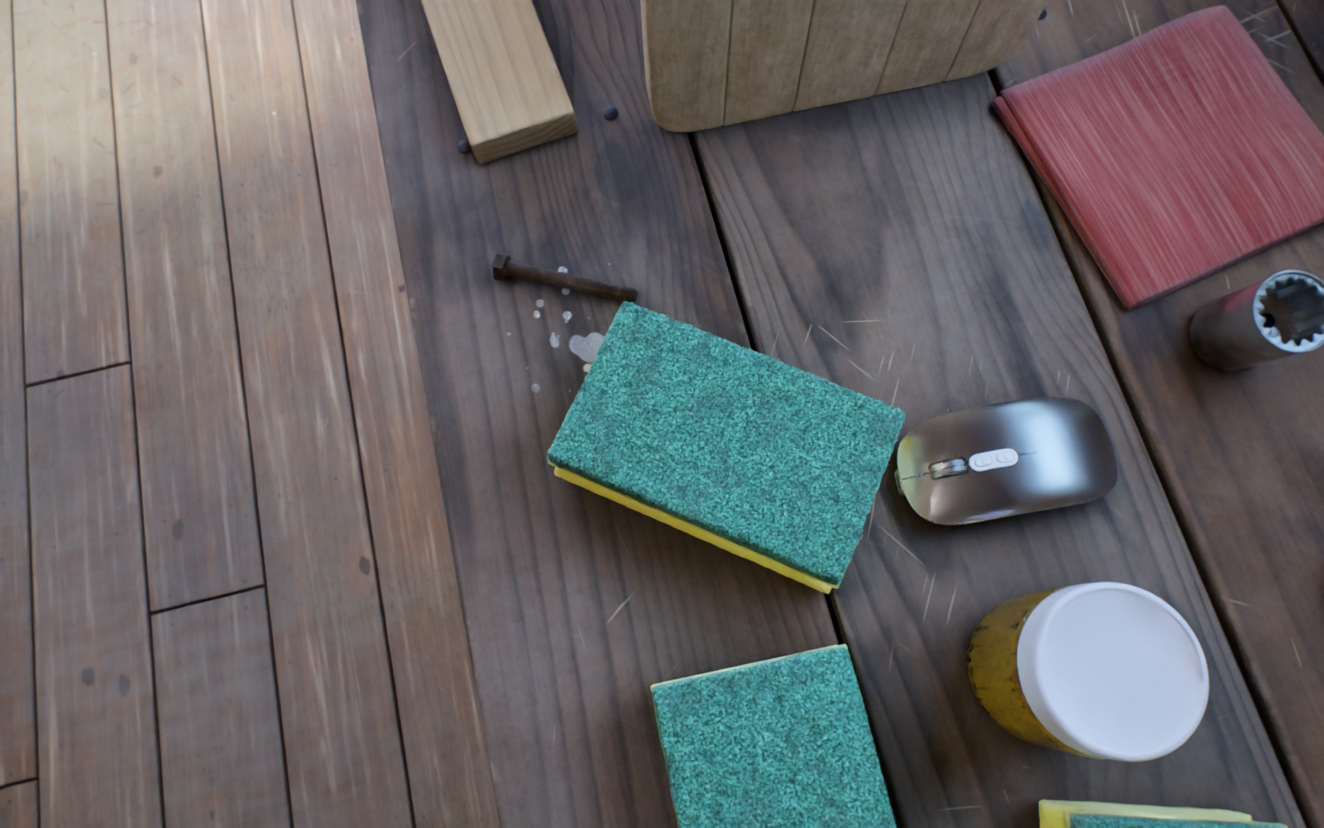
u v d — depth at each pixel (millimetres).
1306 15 484
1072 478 395
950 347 436
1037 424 401
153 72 1599
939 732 385
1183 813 353
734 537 369
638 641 401
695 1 382
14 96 1598
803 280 450
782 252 455
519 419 434
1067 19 490
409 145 482
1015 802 375
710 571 409
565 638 403
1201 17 470
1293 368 426
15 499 1374
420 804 1222
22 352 1448
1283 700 383
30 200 1530
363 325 1438
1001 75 481
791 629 400
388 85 494
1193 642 314
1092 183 451
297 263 1475
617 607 406
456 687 1266
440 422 435
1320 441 416
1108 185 450
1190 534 407
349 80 1578
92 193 1530
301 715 1263
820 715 345
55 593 1328
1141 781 376
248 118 1563
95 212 1519
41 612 1320
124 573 1333
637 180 471
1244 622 393
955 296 444
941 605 400
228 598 1316
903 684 391
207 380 1420
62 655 1301
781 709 347
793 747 342
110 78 1604
